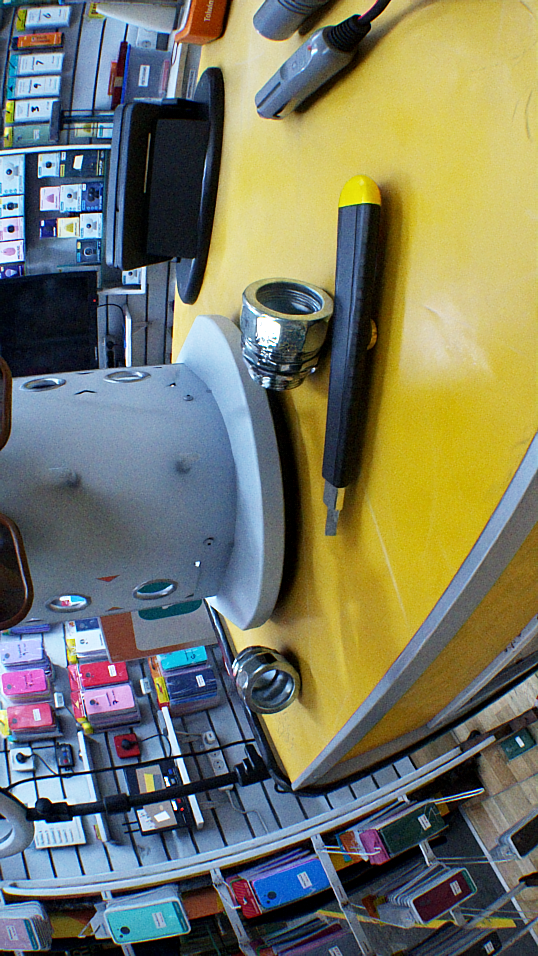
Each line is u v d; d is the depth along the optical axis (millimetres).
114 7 223
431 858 1052
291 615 265
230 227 287
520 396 104
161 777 1235
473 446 122
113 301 2022
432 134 110
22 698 1313
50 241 1730
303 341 170
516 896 1057
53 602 1813
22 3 929
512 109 81
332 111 155
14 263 1625
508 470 110
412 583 155
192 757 1395
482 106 90
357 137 145
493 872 1212
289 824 1232
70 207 1557
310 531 229
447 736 1547
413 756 1473
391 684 169
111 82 1266
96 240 1698
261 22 148
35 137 1352
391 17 106
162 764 1274
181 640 765
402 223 134
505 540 118
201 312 377
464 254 112
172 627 728
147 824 1093
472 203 105
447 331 125
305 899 1343
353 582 194
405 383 147
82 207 1576
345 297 151
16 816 349
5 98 1228
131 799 410
